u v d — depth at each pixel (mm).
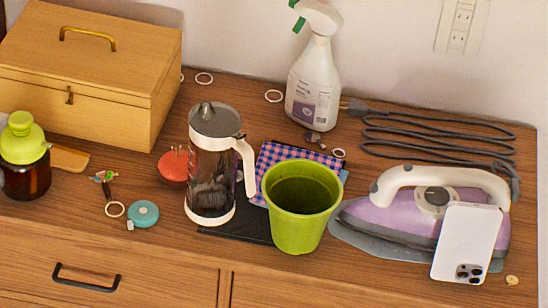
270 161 1833
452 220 1602
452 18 1850
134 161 1847
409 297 1661
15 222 1747
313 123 1905
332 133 1916
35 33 1886
